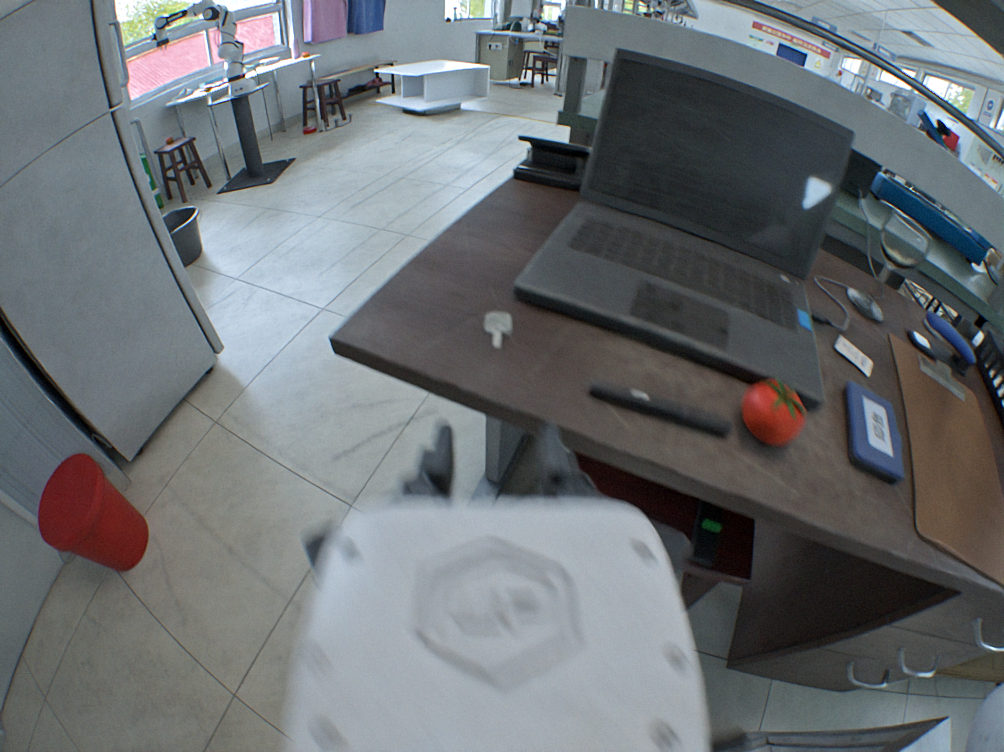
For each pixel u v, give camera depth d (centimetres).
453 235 48.6
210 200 220.2
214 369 129.1
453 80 318.5
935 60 290.0
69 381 70.9
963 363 41.6
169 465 104.2
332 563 10.3
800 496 29.4
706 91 39.4
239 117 199.1
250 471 106.8
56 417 67.1
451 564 10.5
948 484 29.9
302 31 266.4
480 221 51.1
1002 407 37.4
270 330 142.3
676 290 41.4
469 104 359.7
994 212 35.8
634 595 9.7
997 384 39.4
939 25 162.5
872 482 30.4
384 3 313.1
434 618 8.9
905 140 40.1
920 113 50.1
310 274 164.3
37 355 58.7
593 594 9.7
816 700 73.8
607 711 6.9
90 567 78.4
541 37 360.6
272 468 108.3
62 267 59.3
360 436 117.3
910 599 36.4
